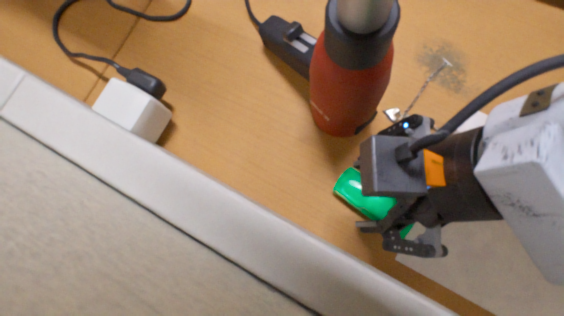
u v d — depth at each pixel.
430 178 0.232
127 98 0.358
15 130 0.353
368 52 0.226
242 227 0.306
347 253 0.354
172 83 0.448
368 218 0.389
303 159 0.410
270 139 0.419
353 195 0.374
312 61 0.293
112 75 0.460
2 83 0.362
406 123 0.317
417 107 0.410
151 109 0.366
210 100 0.438
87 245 0.181
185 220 0.312
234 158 0.419
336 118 0.335
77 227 0.197
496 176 0.174
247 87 0.437
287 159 0.412
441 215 0.264
